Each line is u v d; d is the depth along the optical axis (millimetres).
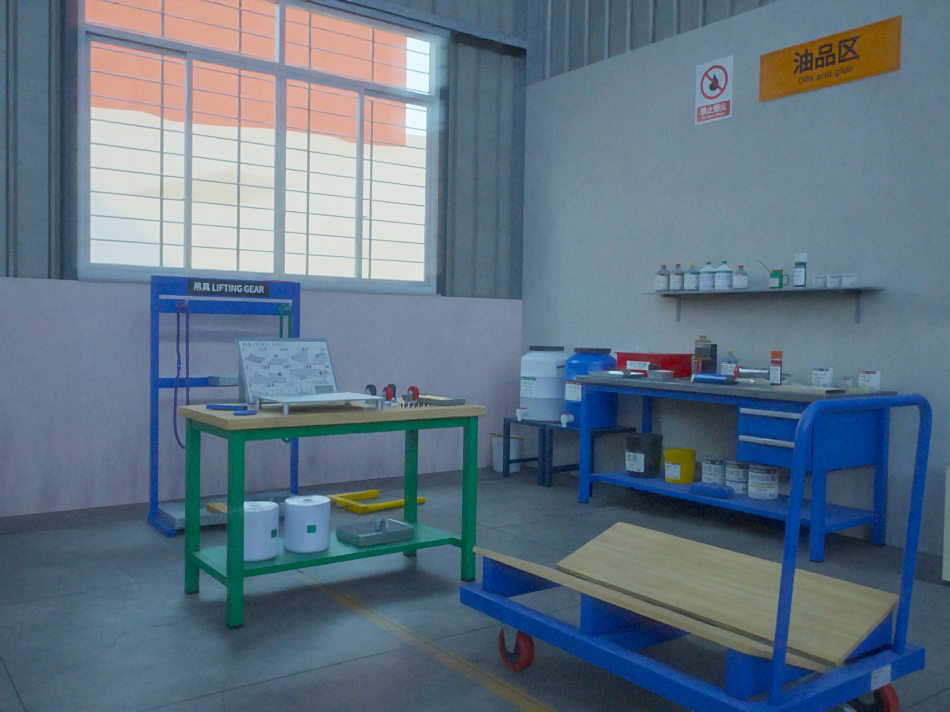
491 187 7253
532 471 6943
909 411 4633
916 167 4597
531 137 7166
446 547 4497
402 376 6601
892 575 4123
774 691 2096
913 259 4612
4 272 5122
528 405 6480
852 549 4609
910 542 2424
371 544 3803
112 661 2910
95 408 5293
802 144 5142
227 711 2551
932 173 4529
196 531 3647
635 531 3328
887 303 4728
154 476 4853
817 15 5059
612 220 6416
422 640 3156
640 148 6187
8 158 5135
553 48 7193
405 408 3721
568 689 2750
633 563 3103
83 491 5270
